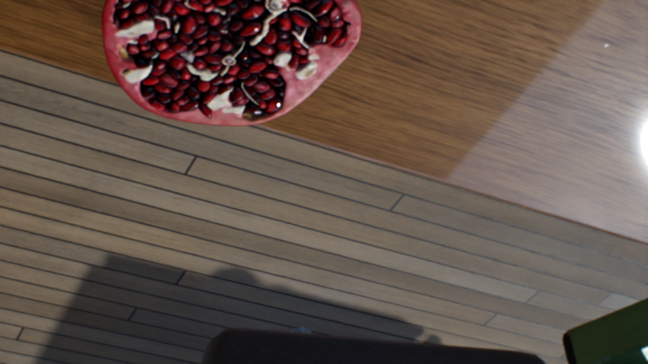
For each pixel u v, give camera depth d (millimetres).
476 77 542
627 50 534
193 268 2095
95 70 521
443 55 529
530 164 597
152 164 1854
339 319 2270
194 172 1878
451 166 594
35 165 1835
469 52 529
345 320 2275
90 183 1881
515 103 559
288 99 475
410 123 565
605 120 574
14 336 2240
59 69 1668
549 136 580
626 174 610
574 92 555
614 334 487
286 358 89
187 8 432
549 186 614
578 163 600
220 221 1988
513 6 507
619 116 572
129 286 2128
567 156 594
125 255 2049
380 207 1988
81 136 1788
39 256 2033
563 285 2230
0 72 1664
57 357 2314
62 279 2095
